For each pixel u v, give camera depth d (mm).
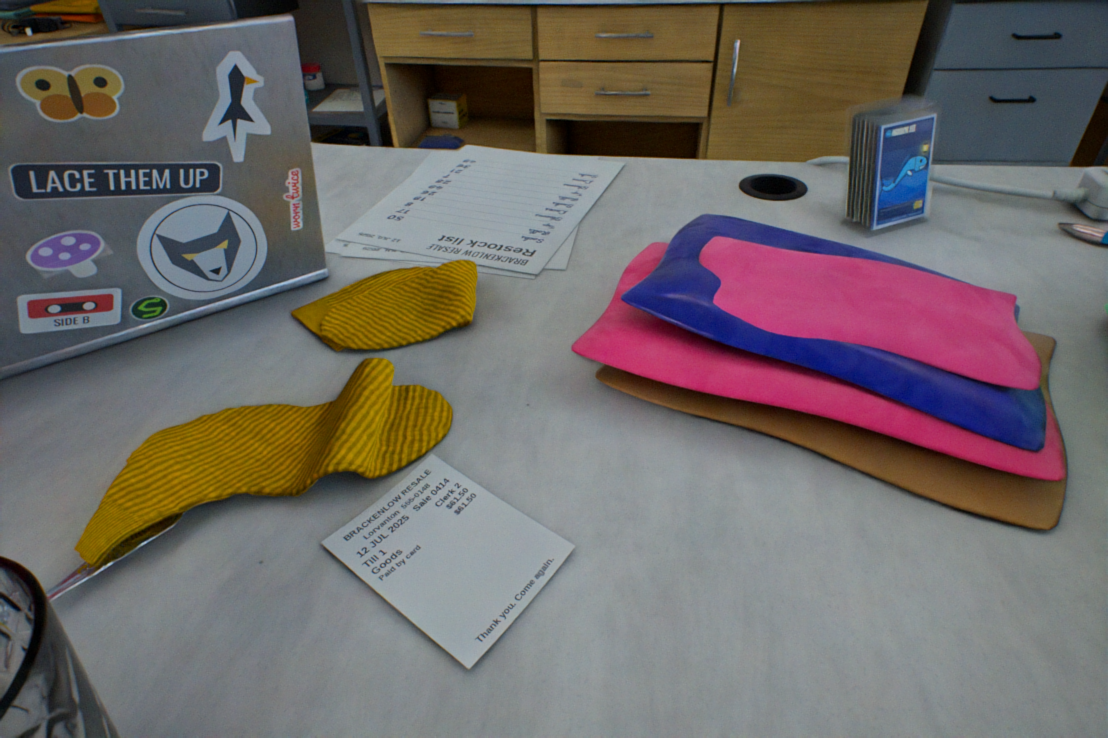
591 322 509
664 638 299
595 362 467
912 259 573
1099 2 1678
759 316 403
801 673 286
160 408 441
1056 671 285
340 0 2457
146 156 410
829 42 1824
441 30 1990
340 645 302
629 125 2493
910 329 391
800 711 273
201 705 283
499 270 579
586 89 2007
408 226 653
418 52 2039
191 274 492
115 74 368
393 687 286
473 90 2527
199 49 382
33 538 358
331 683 288
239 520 362
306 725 275
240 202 471
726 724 270
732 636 299
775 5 1798
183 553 346
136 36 361
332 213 687
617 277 564
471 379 456
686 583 322
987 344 382
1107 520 347
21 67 343
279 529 356
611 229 640
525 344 488
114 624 315
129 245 448
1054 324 489
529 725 271
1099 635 298
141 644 307
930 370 377
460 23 1969
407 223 659
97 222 424
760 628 302
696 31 1866
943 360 378
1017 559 329
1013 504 347
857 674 285
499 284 561
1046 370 440
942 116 1877
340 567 335
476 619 308
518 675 288
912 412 368
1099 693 278
